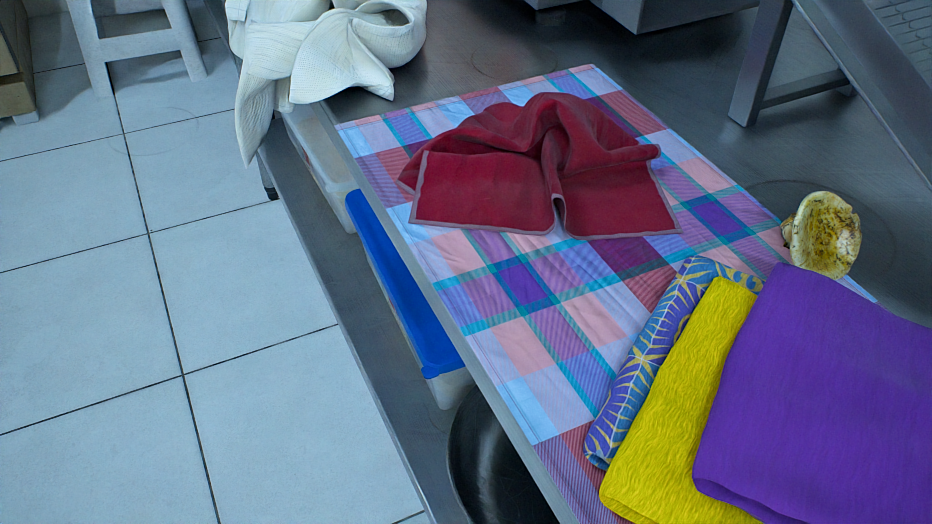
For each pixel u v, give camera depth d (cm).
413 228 56.6
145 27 246.4
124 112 208.5
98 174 187.4
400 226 56.8
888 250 55.4
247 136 85.3
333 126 69.4
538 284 52.3
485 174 59.9
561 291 51.8
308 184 152.3
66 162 191.1
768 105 67.3
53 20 249.6
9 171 188.1
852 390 41.1
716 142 65.6
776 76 74.1
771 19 60.7
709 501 38.2
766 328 44.0
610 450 41.1
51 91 216.4
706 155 64.1
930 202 59.6
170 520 120.1
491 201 58.0
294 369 142.7
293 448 130.0
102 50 206.4
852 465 38.4
